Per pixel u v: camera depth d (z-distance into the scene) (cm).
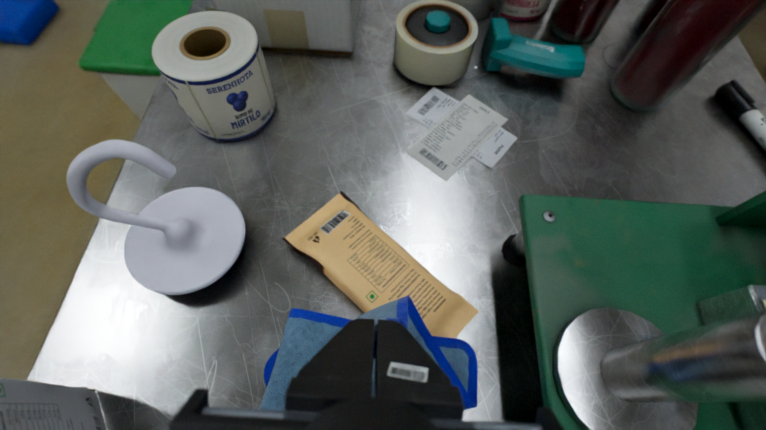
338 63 49.0
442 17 44.2
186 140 42.8
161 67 35.4
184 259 33.7
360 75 48.1
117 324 33.5
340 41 47.8
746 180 42.6
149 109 44.6
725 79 49.8
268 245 37.4
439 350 31.5
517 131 44.8
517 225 39.2
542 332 27.0
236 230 35.2
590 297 28.2
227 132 41.3
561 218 31.1
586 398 24.3
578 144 44.2
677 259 29.8
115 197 39.2
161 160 24.1
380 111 45.5
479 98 47.0
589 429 23.6
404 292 33.0
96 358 32.2
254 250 37.1
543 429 15.4
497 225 39.1
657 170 42.9
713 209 32.0
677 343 19.2
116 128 152.8
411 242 38.0
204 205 36.2
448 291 33.6
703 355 17.4
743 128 46.1
